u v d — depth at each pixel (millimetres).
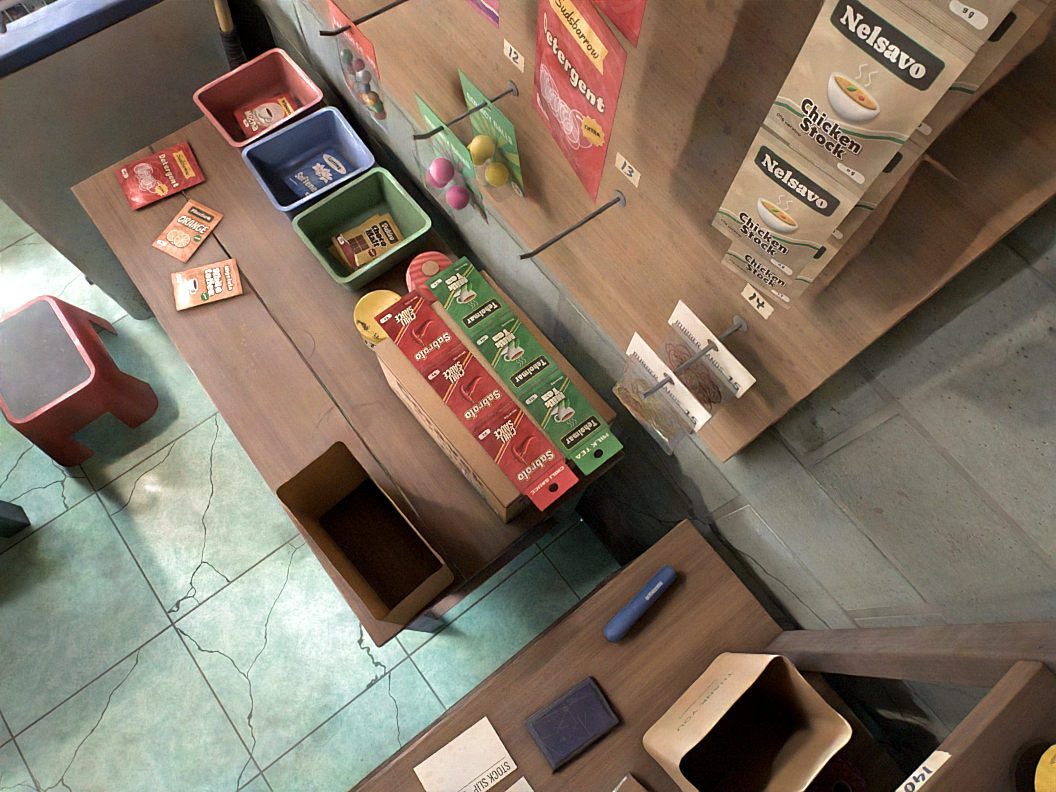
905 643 601
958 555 578
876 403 552
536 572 1705
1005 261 385
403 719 1583
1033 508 477
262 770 1539
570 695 867
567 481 878
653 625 909
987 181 332
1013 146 312
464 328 946
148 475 1761
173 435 1799
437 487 1026
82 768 1529
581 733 851
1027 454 454
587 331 972
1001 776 409
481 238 1105
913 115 257
